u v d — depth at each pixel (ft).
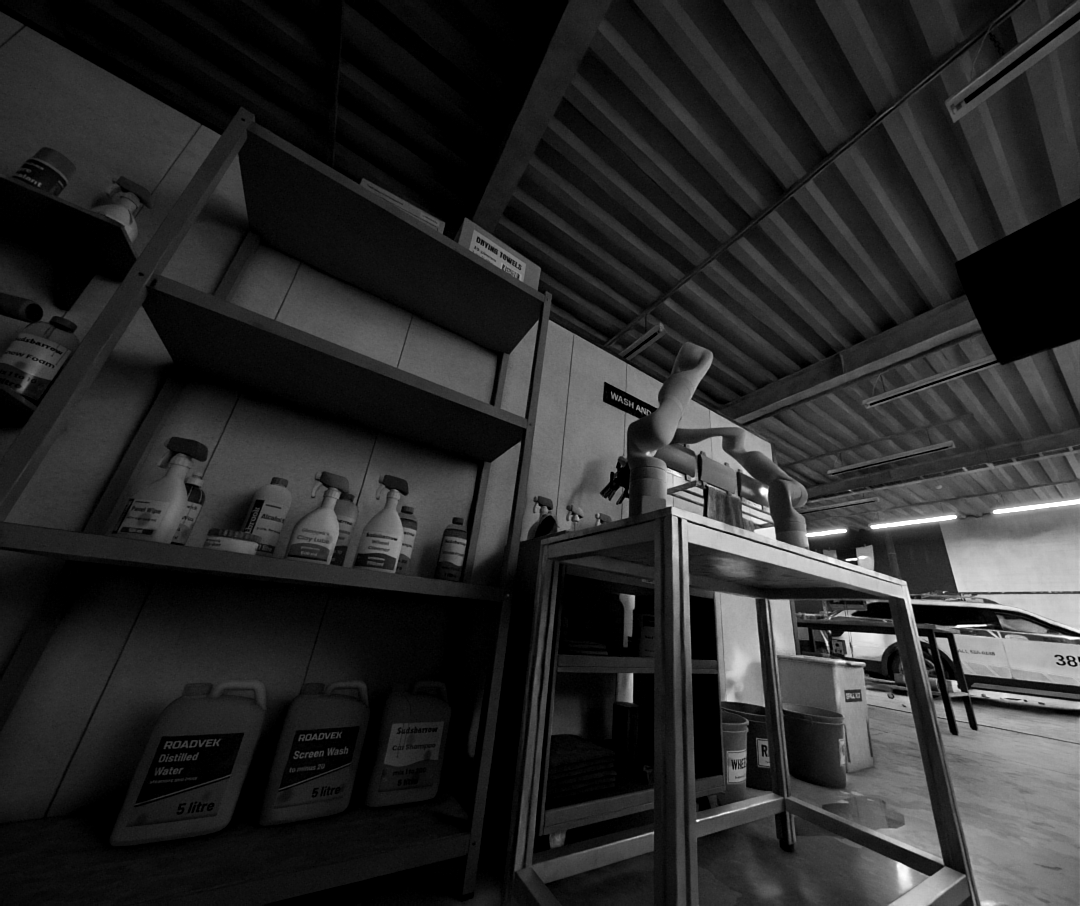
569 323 13.761
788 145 8.453
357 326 4.662
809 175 8.648
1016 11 6.301
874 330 12.942
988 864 3.853
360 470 4.270
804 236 10.315
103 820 2.608
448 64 7.682
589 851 2.674
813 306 12.424
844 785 5.599
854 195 9.138
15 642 2.711
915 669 3.306
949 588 29.234
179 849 2.390
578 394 6.505
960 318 11.426
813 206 9.378
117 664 2.945
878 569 33.226
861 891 3.241
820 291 11.702
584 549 2.663
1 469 2.055
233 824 2.696
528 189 9.792
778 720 4.133
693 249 10.746
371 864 2.500
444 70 7.773
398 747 3.245
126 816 2.392
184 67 7.907
